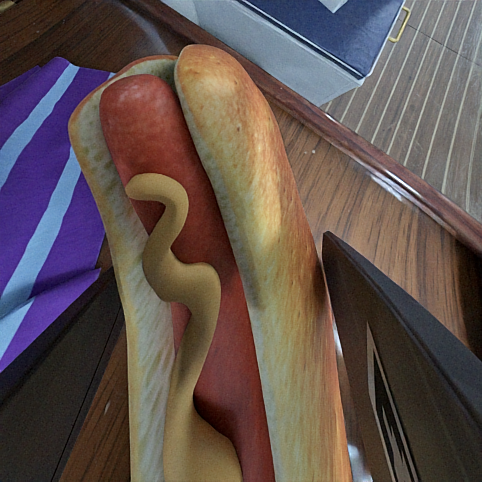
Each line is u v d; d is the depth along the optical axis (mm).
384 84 1144
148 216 69
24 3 300
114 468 204
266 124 86
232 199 74
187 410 80
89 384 92
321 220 244
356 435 215
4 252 214
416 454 72
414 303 74
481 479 58
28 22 292
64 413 85
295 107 259
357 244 241
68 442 91
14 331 207
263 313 82
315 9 726
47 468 85
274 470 90
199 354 77
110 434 206
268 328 83
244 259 78
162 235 66
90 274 215
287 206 89
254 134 80
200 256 75
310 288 96
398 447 77
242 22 833
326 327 103
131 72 84
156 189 63
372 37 708
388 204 256
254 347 91
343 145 251
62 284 214
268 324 83
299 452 90
